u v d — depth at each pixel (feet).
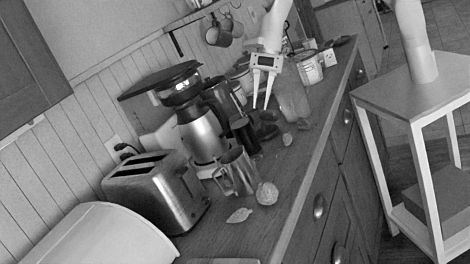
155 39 4.822
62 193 3.347
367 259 4.807
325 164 3.924
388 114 4.047
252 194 3.306
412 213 5.251
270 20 3.484
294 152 3.655
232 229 2.967
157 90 3.651
